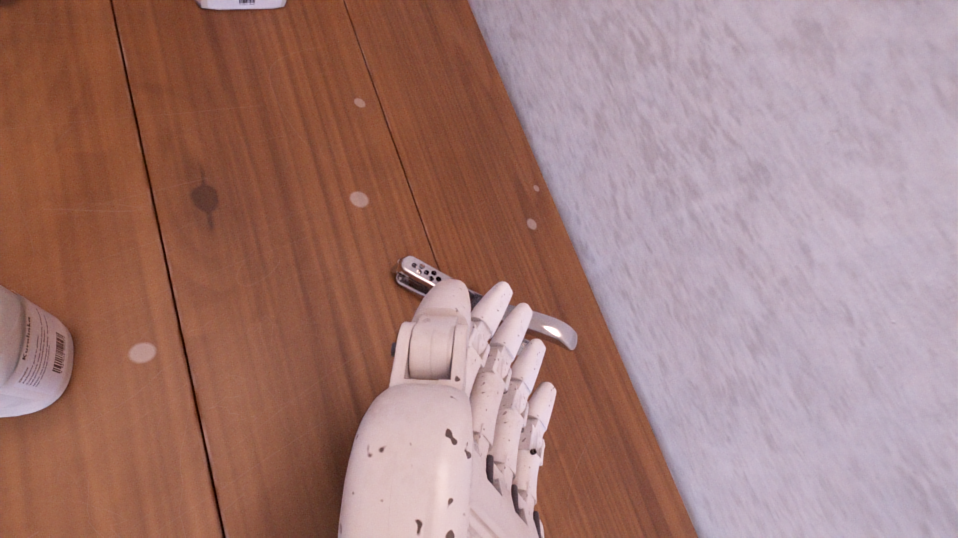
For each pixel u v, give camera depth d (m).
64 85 0.194
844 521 0.247
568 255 0.351
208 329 0.189
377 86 0.303
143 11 0.228
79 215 0.179
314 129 0.260
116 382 0.165
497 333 0.181
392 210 0.269
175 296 0.187
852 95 0.208
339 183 0.255
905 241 0.203
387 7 0.342
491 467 0.132
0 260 0.160
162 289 0.185
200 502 0.166
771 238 0.250
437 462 0.054
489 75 0.386
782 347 0.257
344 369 0.216
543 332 0.237
